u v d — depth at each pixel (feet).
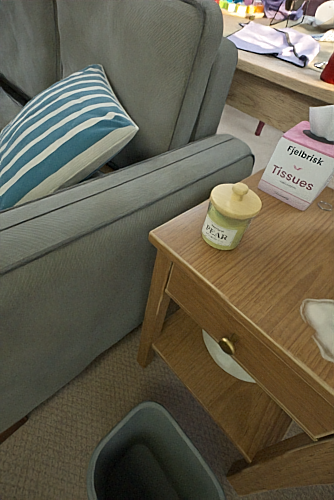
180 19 2.058
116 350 3.137
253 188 2.117
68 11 2.754
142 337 2.642
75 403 2.757
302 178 1.876
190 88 2.228
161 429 2.169
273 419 2.353
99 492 2.003
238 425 2.287
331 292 1.522
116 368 3.012
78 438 2.586
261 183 2.082
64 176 1.989
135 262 2.054
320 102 2.449
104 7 2.498
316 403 1.346
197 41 2.077
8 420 2.178
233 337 1.543
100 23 2.558
